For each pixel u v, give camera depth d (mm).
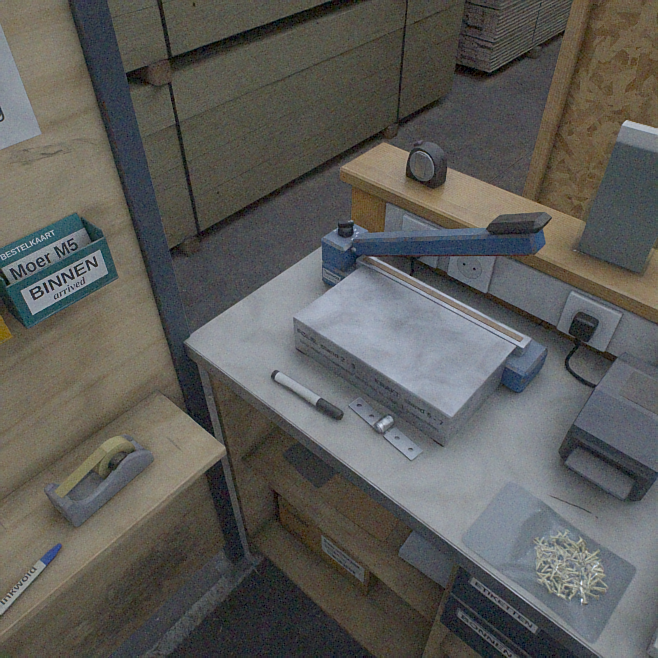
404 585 1139
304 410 918
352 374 930
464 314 960
